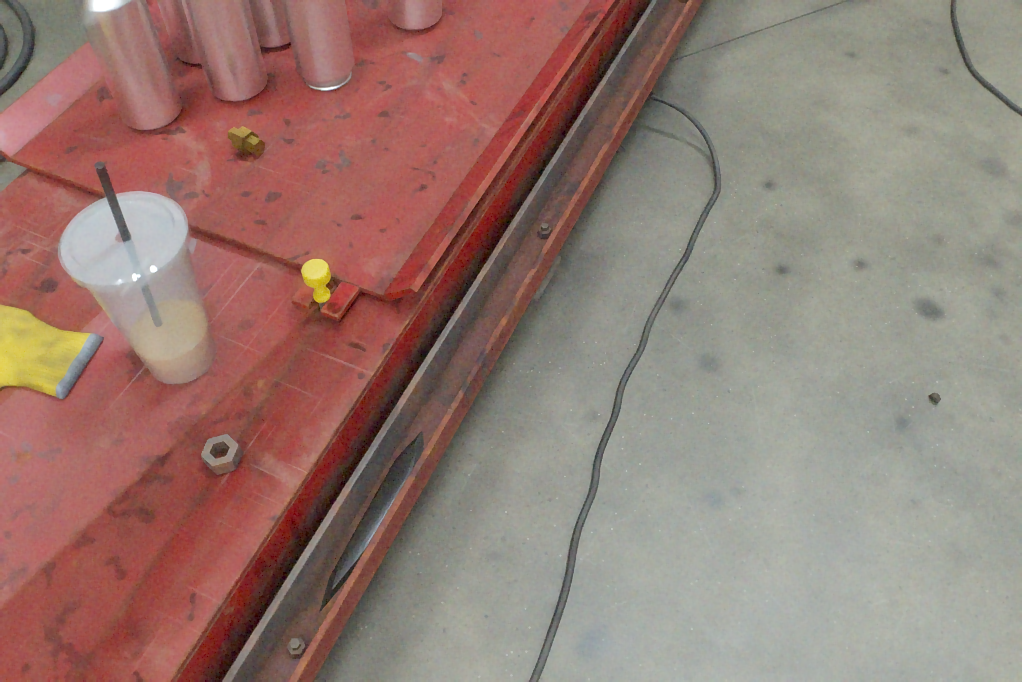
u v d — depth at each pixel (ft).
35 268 2.836
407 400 2.723
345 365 2.598
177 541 2.270
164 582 2.205
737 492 3.286
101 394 2.543
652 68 3.760
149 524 2.299
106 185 2.024
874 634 2.962
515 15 3.570
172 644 2.111
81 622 2.143
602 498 3.276
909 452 3.379
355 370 2.588
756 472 3.335
